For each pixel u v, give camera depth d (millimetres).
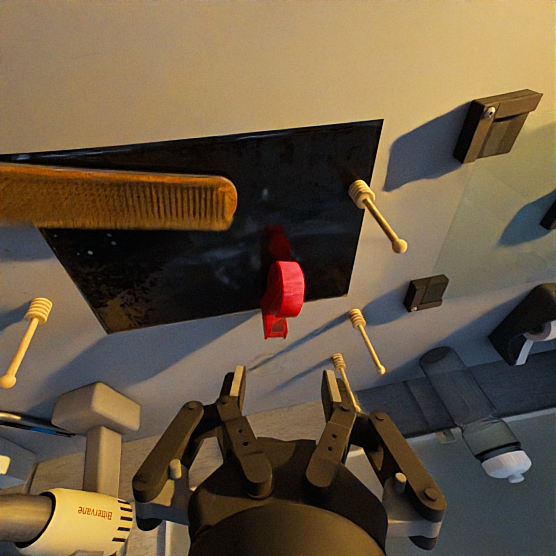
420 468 154
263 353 552
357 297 492
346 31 255
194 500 136
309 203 358
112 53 238
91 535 422
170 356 509
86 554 423
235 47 249
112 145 280
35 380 489
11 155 273
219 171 314
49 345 441
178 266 386
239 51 251
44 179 278
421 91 297
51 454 668
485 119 307
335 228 390
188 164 304
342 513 133
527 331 588
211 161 306
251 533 101
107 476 490
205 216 329
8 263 342
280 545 96
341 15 248
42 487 655
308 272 434
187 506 139
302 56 261
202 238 365
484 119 307
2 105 249
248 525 104
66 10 220
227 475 147
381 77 282
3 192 271
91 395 498
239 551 97
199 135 288
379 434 174
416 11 256
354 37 259
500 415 679
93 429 520
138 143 283
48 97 250
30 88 245
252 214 355
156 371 531
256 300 454
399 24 259
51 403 539
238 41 246
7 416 523
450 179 371
